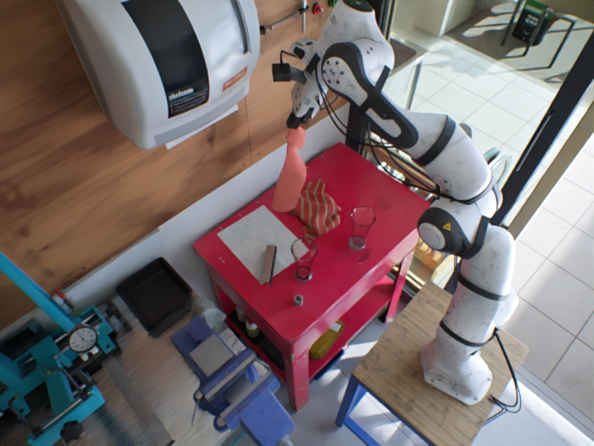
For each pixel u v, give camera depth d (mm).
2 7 718
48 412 1173
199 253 1493
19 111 836
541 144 1233
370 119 889
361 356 2142
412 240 1676
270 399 1025
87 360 952
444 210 919
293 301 1372
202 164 1299
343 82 869
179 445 1125
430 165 896
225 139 1305
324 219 1545
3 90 794
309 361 1850
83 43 776
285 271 1436
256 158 1474
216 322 1299
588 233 2575
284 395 2033
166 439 1132
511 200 1421
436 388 1353
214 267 1447
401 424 1958
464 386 1296
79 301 1305
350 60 847
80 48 807
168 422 1158
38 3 751
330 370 2101
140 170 1142
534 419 1969
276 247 1465
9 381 1098
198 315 1202
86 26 710
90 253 1193
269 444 1009
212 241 1507
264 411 1016
